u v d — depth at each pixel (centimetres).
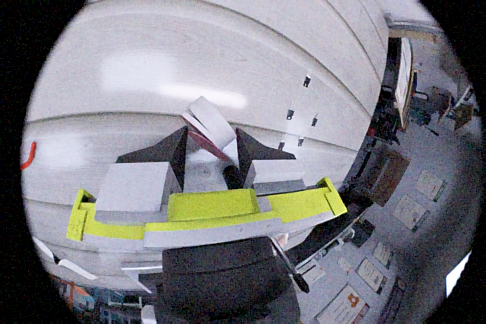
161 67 8.8
